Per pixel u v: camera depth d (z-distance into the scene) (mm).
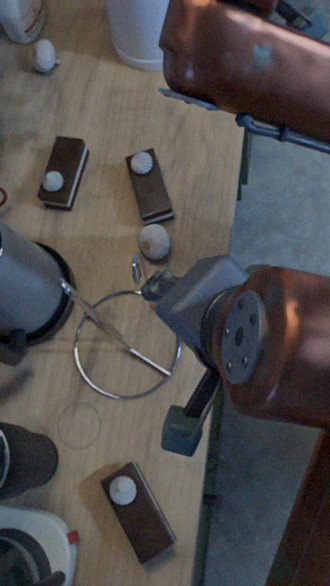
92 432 776
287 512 1508
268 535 1500
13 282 690
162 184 831
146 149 904
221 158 872
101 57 981
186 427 336
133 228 863
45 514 722
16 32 994
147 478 743
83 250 868
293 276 232
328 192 1773
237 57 329
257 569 1480
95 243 868
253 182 1835
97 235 872
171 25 330
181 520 718
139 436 762
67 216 893
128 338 809
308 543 297
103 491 748
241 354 243
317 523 292
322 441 301
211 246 829
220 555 1508
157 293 443
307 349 215
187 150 888
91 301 839
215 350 286
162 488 735
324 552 281
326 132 373
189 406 346
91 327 825
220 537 1521
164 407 768
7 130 971
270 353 222
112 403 784
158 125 914
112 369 799
